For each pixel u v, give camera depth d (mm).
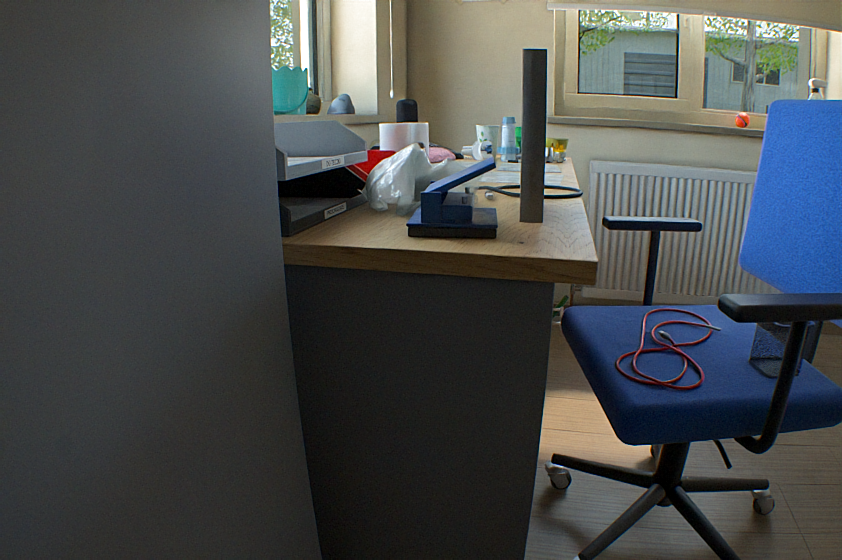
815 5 1624
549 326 519
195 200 359
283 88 1229
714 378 780
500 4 2011
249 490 449
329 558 717
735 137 1906
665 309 1079
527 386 545
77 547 253
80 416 263
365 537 681
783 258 893
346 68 1870
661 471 992
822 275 772
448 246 522
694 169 1906
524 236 564
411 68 2193
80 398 263
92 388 272
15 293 219
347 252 533
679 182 1943
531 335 527
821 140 783
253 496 456
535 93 589
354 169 829
